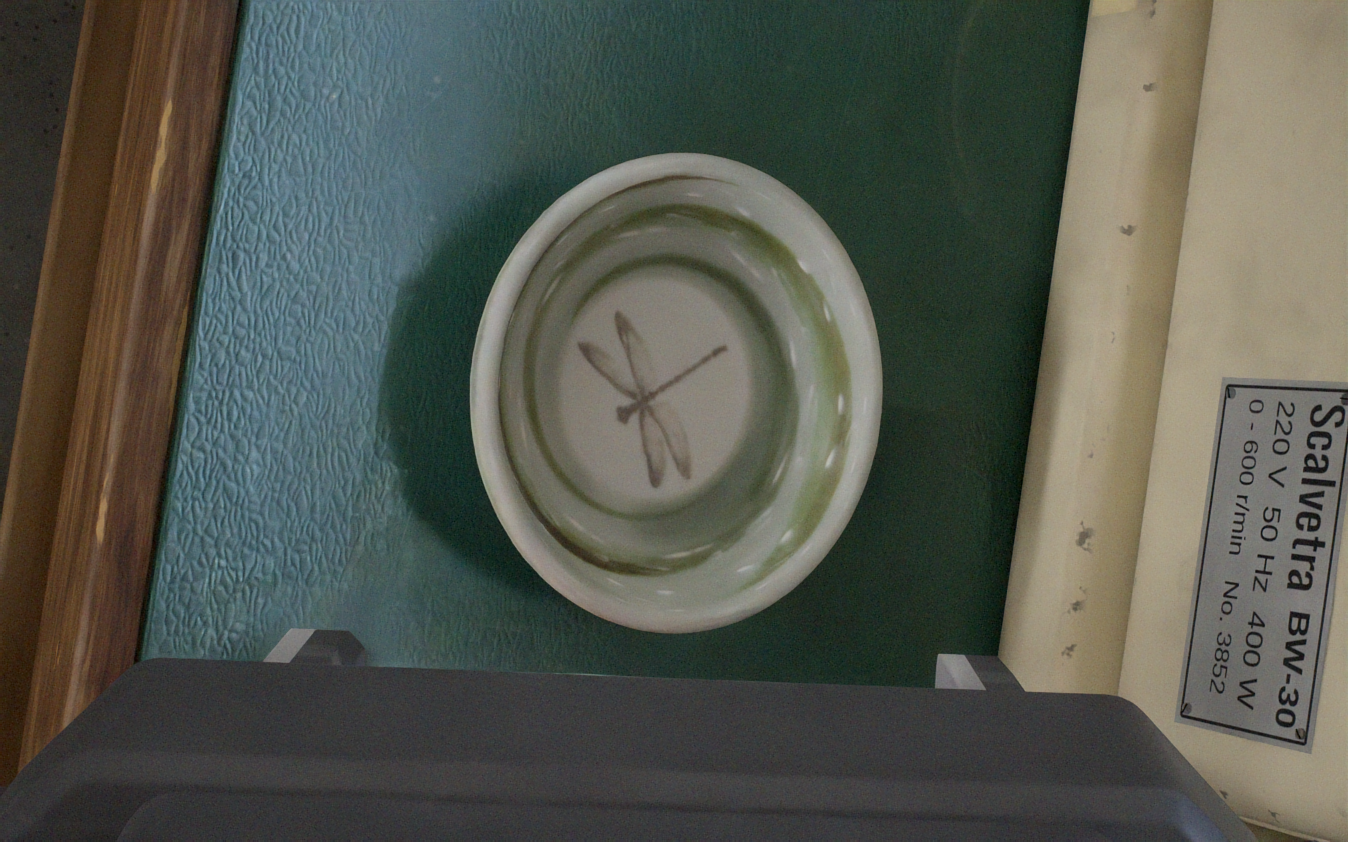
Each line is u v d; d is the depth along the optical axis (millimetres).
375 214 421
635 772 171
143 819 165
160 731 175
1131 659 478
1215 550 459
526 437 428
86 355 419
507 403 423
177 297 401
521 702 185
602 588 426
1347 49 448
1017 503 508
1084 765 176
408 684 188
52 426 1006
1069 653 483
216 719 178
